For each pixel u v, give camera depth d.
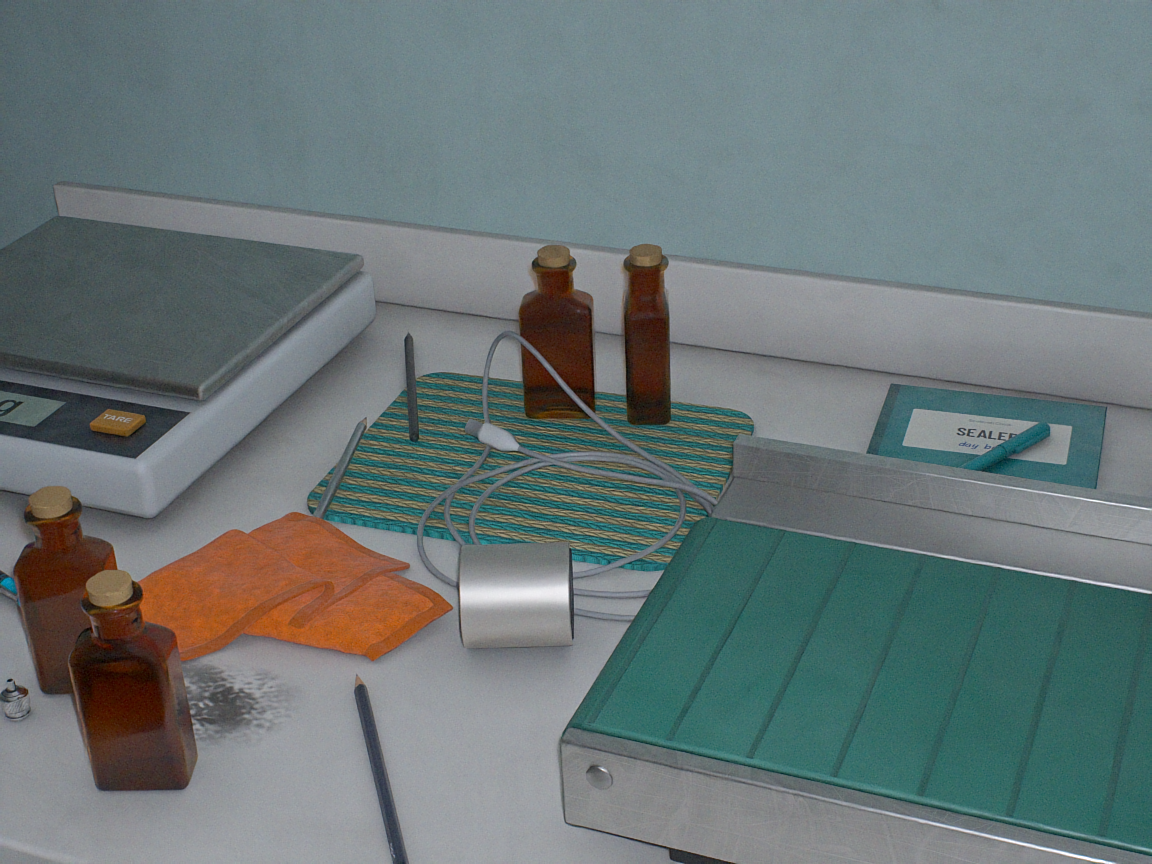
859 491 1.028
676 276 1.349
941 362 1.300
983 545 0.981
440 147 1.393
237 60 1.426
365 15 1.362
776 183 1.299
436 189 1.412
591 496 1.178
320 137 1.431
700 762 0.832
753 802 0.824
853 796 0.807
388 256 1.441
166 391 1.207
